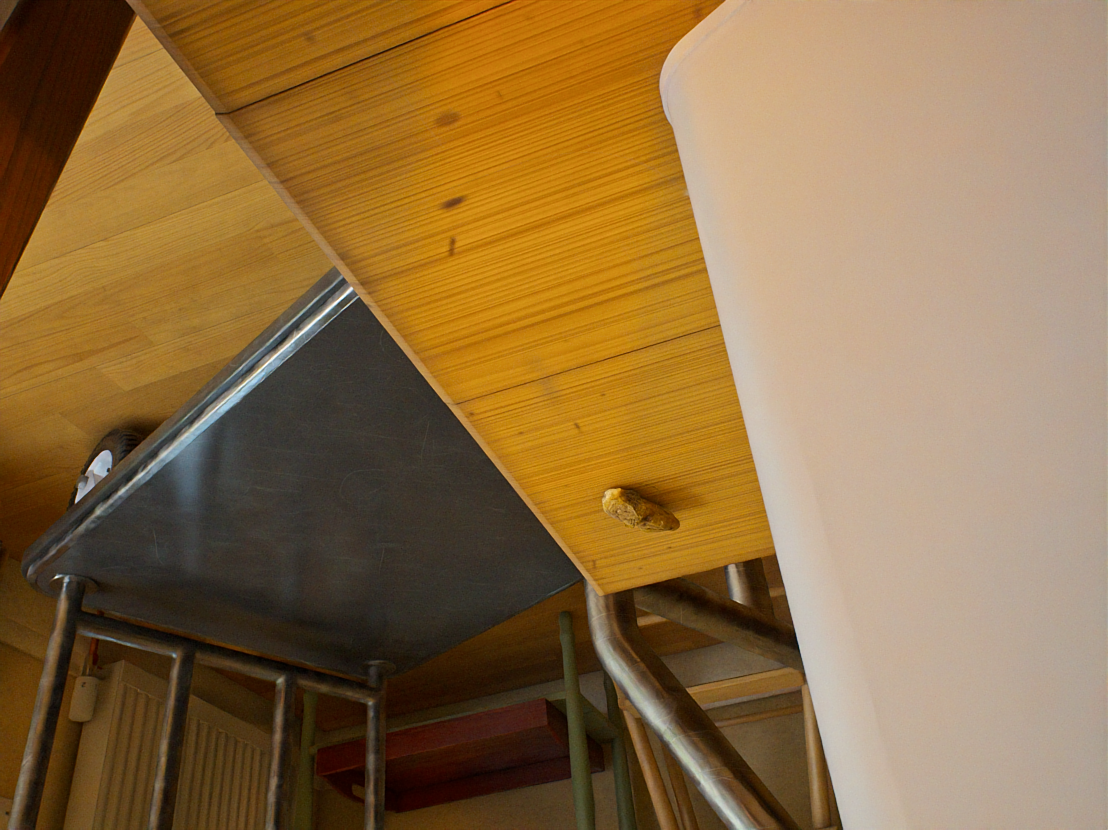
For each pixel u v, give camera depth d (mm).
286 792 1495
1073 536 153
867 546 177
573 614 2321
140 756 1986
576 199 319
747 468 454
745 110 246
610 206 322
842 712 170
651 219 328
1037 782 144
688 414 417
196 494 1274
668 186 318
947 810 151
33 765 1266
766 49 249
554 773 2462
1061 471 158
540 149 302
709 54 266
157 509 1294
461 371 382
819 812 1856
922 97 207
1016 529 159
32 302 1386
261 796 2310
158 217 1285
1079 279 168
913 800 155
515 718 2173
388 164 302
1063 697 145
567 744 2222
